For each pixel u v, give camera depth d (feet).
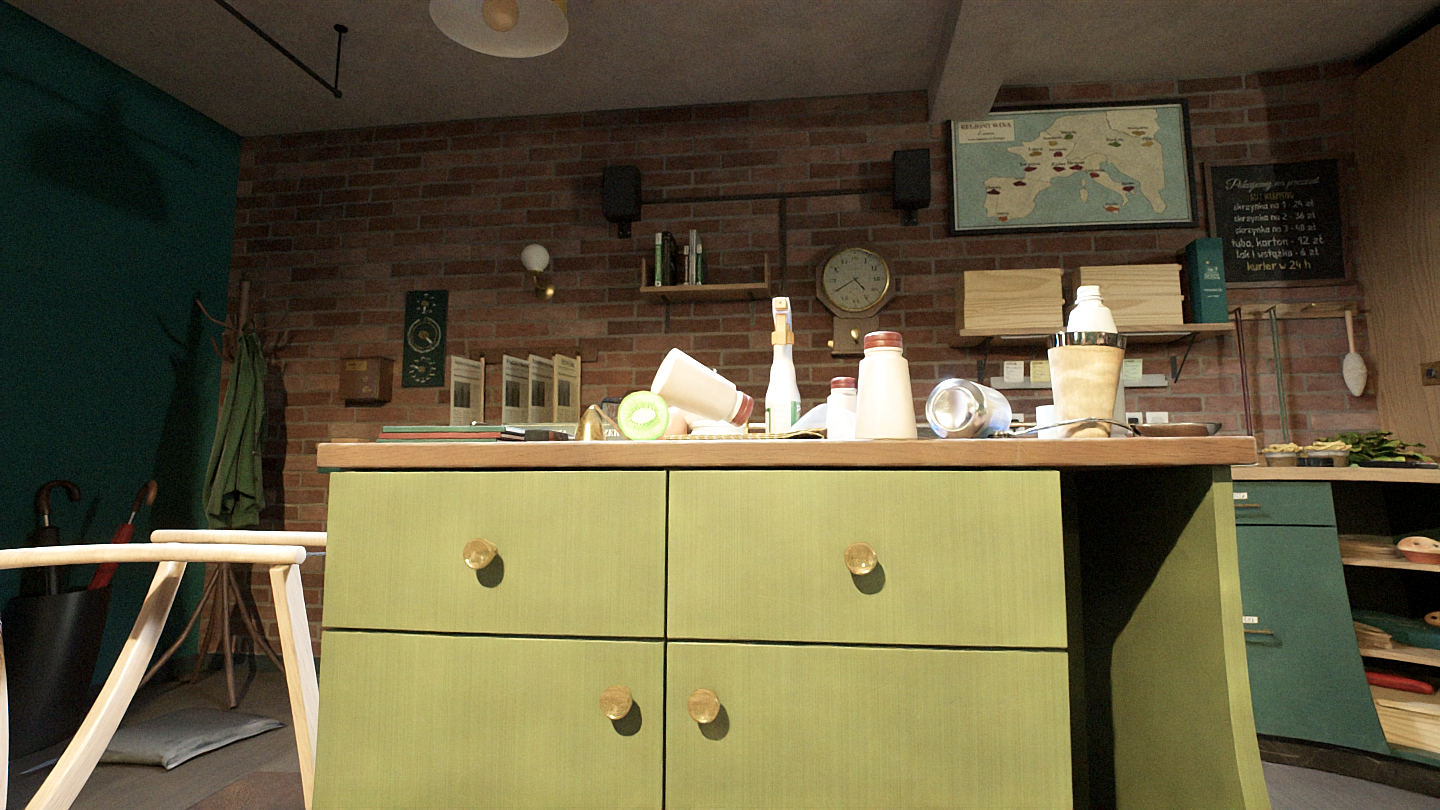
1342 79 10.102
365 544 2.556
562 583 2.452
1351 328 9.519
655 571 2.417
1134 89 10.432
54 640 8.627
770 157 10.991
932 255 10.508
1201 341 9.874
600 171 11.313
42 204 9.367
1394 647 7.778
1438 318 8.814
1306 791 7.088
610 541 2.448
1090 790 3.411
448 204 11.568
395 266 11.555
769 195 10.876
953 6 8.524
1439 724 7.594
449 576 2.504
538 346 11.099
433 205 11.598
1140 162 10.257
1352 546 7.992
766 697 2.326
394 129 11.853
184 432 11.031
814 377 10.512
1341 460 8.312
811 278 10.702
